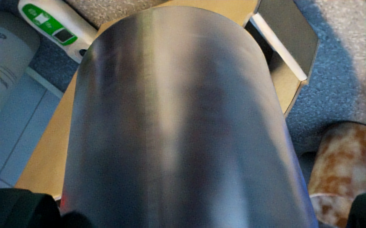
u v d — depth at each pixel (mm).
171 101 102
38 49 743
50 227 90
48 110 803
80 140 108
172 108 100
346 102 624
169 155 91
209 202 84
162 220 81
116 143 98
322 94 626
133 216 84
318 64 588
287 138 111
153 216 82
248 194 87
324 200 670
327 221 660
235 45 123
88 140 105
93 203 91
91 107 112
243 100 107
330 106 639
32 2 624
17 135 766
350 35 539
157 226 81
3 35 677
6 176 746
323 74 598
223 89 107
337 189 601
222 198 85
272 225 84
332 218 663
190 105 101
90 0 624
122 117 102
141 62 113
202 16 126
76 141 110
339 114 645
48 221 89
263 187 90
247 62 120
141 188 87
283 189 93
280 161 99
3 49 672
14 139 762
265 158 96
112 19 639
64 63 750
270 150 99
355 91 603
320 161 638
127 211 85
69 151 113
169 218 82
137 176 90
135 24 125
